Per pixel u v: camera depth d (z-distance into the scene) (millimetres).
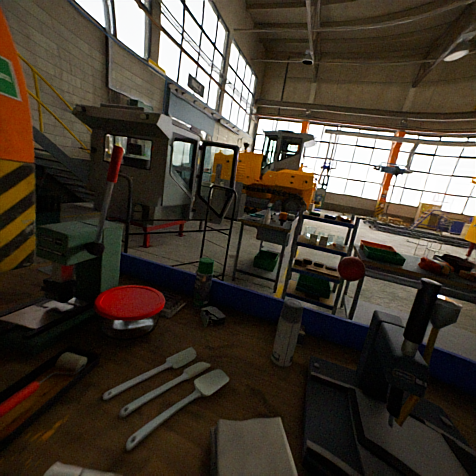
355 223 2676
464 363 832
